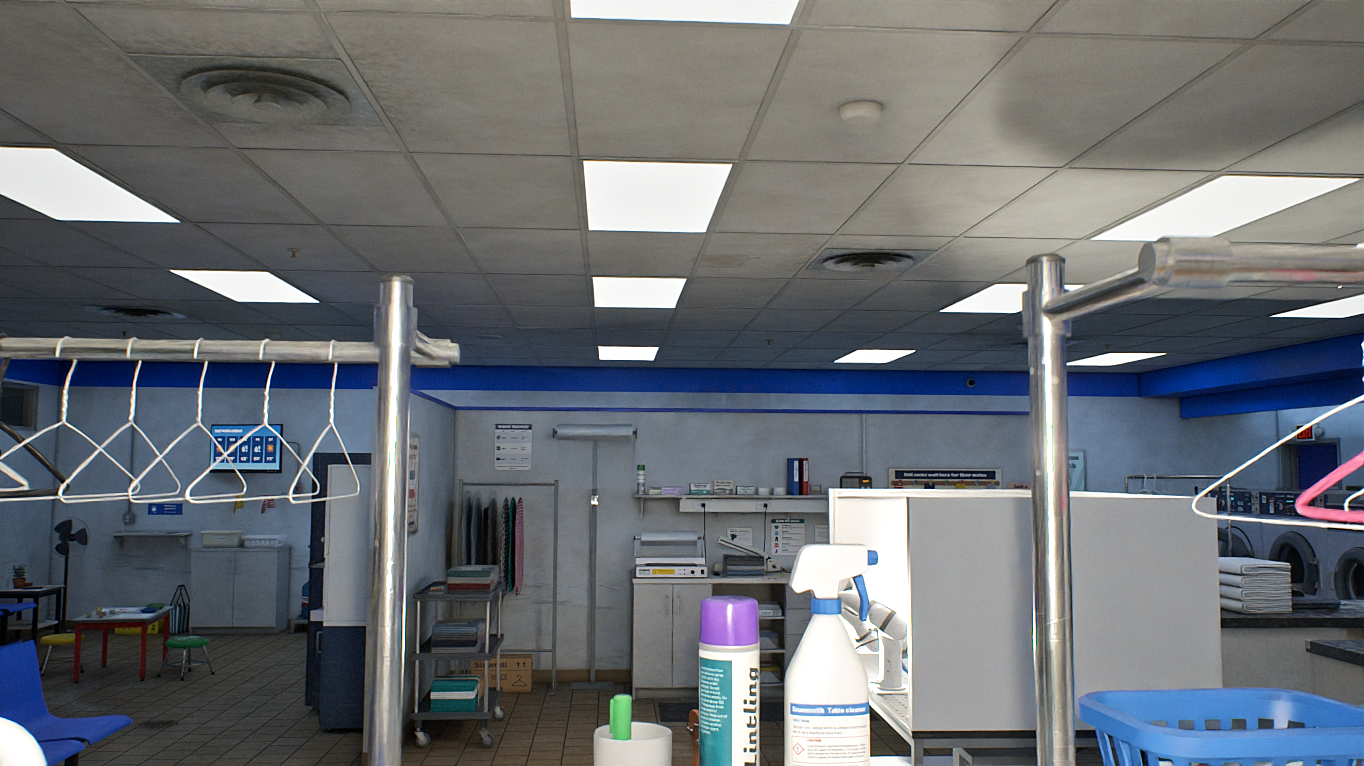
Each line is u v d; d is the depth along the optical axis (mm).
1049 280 951
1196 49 2937
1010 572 4096
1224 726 1297
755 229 5163
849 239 5375
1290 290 6807
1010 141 3765
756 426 9063
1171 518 4139
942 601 4076
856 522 5789
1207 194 4445
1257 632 4901
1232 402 11426
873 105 3367
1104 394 12427
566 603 8850
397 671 1050
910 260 5801
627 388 12085
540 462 8926
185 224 5121
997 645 4072
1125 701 1291
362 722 7085
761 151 3899
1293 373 9663
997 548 4101
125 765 6281
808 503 8777
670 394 12111
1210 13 2707
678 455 9003
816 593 1177
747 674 1149
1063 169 4096
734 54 2990
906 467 9117
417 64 3077
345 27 2821
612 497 8941
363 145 3852
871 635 4869
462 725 7303
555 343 9891
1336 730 1108
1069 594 933
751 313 7931
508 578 8722
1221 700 1306
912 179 4262
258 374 11841
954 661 4060
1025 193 4454
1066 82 3191
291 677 8942
